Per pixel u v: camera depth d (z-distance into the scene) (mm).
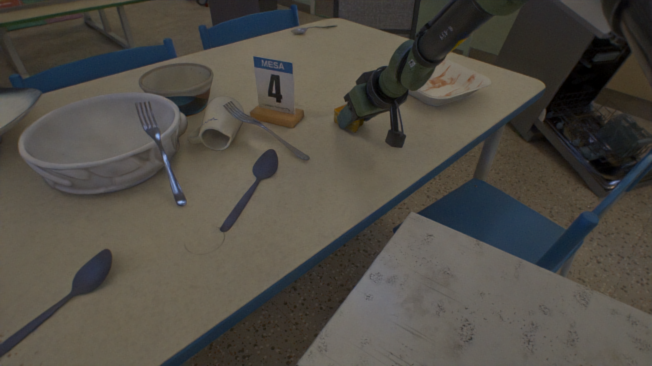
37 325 411
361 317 394
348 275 1256
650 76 193
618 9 212
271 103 768
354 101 637
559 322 392
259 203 579
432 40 459
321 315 1138
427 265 449
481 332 382
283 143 671
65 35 3134
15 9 2581
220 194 593
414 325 387
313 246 513
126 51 977
